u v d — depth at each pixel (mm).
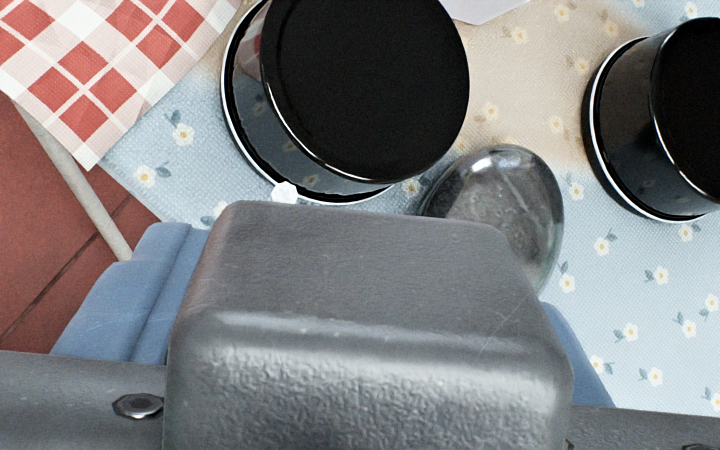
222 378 58
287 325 59
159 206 331
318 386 59
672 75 373
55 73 316
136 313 119
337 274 68
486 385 59
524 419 59
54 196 1154
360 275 68
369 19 320
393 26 324
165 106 332
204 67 340
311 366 58
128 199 1192
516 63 396
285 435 60
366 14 320
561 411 60
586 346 391
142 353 111
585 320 392
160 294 127
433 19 331
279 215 79
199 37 339
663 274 413
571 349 123
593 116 396
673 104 371
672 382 406
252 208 80
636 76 377
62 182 1161
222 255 69
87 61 321
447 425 59
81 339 111
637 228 410
